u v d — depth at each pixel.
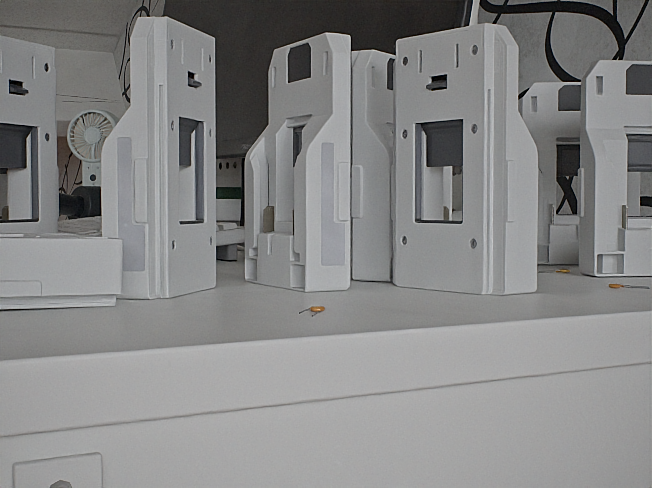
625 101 0.611
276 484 0.339
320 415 0.346
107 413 0.302
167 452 0.319
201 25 1.209
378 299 0.465
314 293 0.496
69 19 1.860
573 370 0.397
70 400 0.296
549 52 0.932
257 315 0.400
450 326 0.367
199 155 0.511
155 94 0.464
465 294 0.490
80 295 0.427
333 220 0.503
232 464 0.330
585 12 0.892
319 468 0.347
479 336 0.373
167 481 0.319
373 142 0.559
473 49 0.486
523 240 0.488
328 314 0.403
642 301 0.456
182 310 0.418
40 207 0.546
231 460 0.330
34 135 0.544
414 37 0.517
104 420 0.302
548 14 0.932
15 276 0.405
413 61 0.518
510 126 0.480
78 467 0.300
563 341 0.394
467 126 0.489
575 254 0.710
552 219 0.714
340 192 0.502
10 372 0.287
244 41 1.094
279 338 0.333
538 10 0.943
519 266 0.487
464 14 0.760
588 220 0.605
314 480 0.346
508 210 0.479
